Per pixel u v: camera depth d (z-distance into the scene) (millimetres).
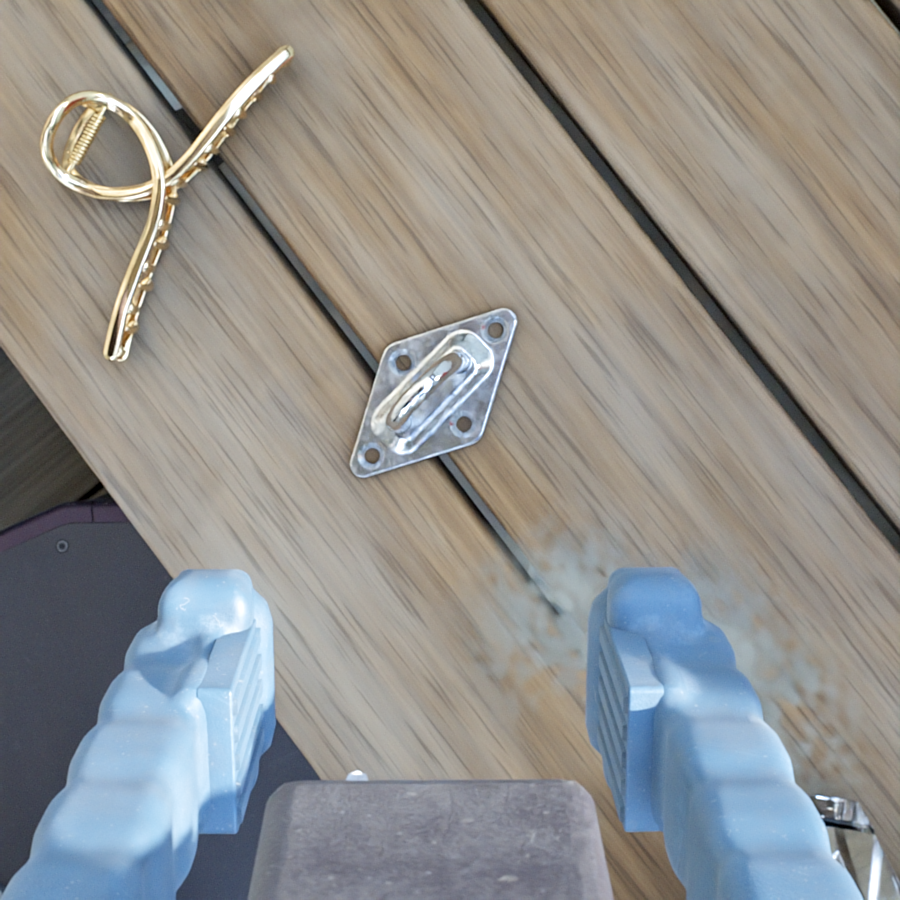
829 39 476
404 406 463
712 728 246
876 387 474
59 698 1010
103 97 477
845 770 476
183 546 503
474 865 144
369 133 494
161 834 222
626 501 484
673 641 278
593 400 485
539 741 488
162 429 503
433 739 492
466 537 491
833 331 476
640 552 484
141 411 504
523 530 488
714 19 480
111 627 1005
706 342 481
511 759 489
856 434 475
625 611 279
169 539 503
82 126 503
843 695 476
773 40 478
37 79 508
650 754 260
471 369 484
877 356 474
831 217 476
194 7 501
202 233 501
